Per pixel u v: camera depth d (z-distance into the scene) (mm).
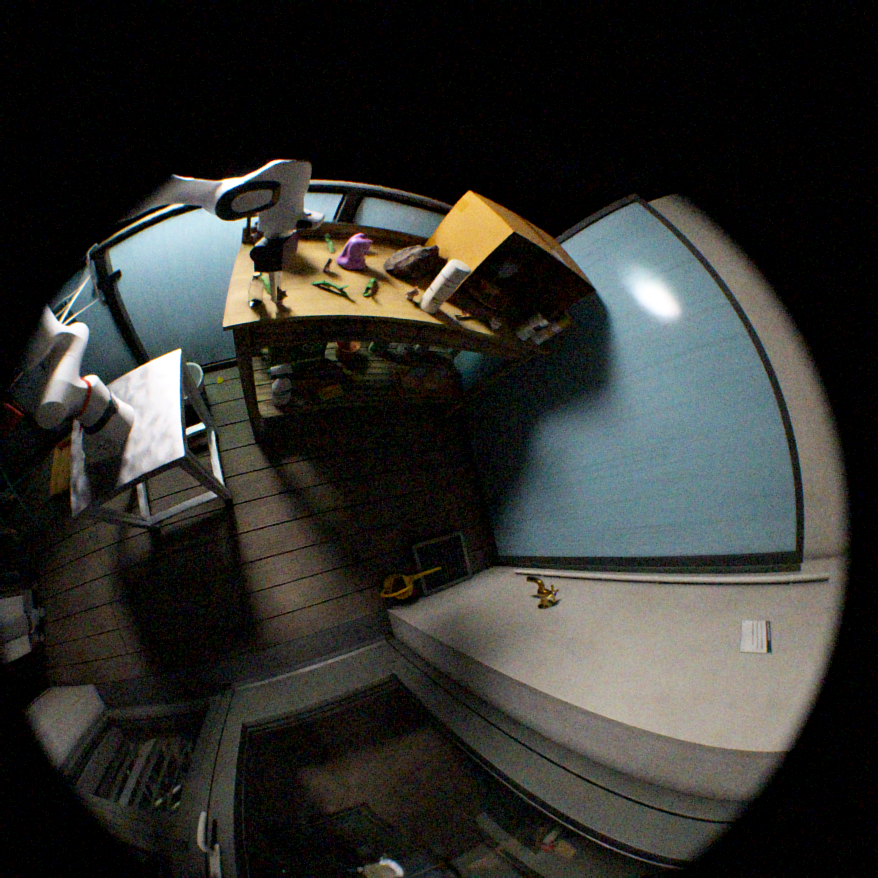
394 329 672
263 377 968
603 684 438
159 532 928
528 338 846
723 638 314
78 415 199
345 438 1383
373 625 1397
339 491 1359
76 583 604
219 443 1085
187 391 641
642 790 210
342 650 1312
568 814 255
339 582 1334
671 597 610
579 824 222
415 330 698
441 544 1580
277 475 1222
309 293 483
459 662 831
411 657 1153
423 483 1573
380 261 577
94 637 635
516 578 1379
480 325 728
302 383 1050
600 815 213
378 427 1468
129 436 417
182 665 919
